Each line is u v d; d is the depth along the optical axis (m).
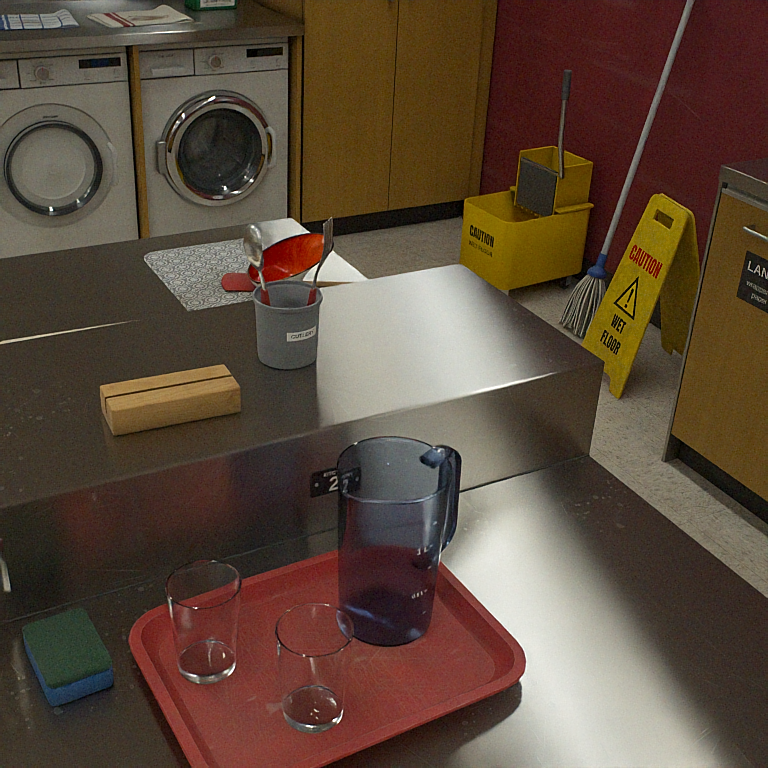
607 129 4.032
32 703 1.045
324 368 1.364
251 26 3.947
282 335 1.328
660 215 3.497
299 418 1.254
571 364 1.407
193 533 1.212
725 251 2.799
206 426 1.228
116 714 1.038
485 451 1.385
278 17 4.122
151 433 1.209
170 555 1.210
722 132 3.538
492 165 4.743
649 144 3.850
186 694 1.060
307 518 1.286
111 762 0.987
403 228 4.761
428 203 4.735
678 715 1.073
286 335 1.328
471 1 4.385
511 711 1.067
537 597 1.220
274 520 1.262
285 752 1.003
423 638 1.147
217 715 1.039
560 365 1.403
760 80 3.360
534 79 4.360
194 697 1.057
